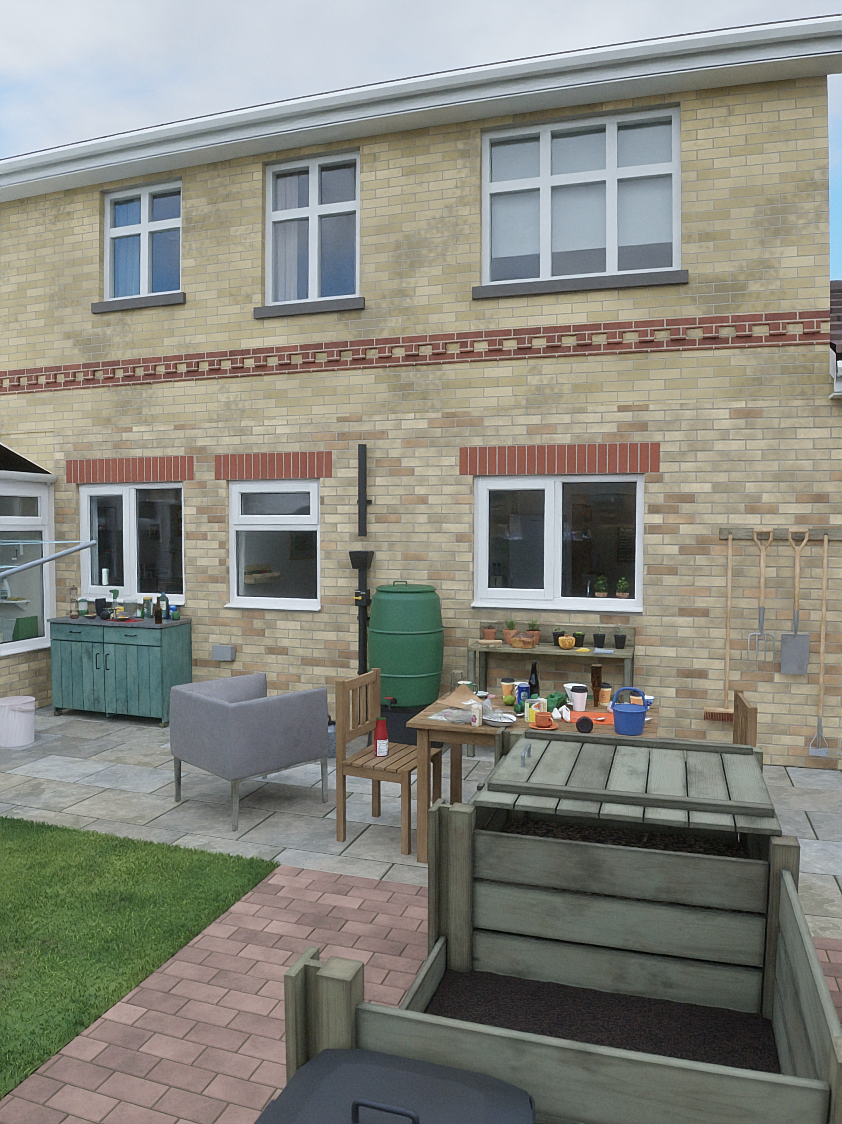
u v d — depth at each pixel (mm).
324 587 6491
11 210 7309
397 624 5660
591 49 5311
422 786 3902
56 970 2882
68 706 6791
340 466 6396
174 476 6876
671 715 5702
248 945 3113
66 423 7207
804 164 5256
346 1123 1170
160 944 3099
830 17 4844
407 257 6144
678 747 2864
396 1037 1426
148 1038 2509
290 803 4762
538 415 5898
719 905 2113
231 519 6778
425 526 6201
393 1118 1178
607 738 2941
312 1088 1260
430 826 2309
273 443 6572
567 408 5828
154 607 7004
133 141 6454
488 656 6096
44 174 6859
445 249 6049
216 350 6693
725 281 5452
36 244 7232
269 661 6674
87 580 7253
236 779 4297
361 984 1478
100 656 6660
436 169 6041
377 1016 1436
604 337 5722
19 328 7331
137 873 3739
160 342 6859
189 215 6718
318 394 6425
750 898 2088
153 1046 2467
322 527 6468
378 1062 1331
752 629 5512
